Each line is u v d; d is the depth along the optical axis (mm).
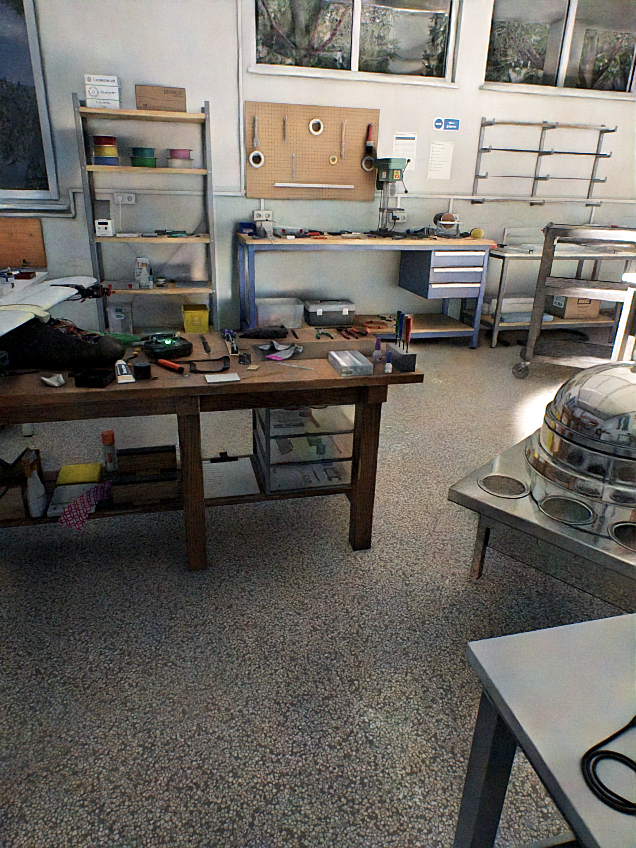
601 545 1425
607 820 525
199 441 1826
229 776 1322
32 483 1859
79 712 1469
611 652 716
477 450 2999
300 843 1192
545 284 3994
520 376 4143
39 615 1788
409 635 1752
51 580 1944
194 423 1799
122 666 1610
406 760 1371
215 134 4403
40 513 1886
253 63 4350
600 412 1628
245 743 1400
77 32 3961
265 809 1255
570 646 724
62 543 2141
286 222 4778
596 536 1462
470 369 4331
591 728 614
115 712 1471
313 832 1213
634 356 1691
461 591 1949
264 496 2057
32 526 2239
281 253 4864
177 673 1593
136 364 1738
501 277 4702
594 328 5740
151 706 1491
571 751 588
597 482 1627
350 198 4808
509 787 1316
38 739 1395
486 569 2065
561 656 708
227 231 4692
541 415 3489
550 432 1772
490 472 1774
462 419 3394
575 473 1674
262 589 1931
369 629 1771
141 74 4142
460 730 1450
